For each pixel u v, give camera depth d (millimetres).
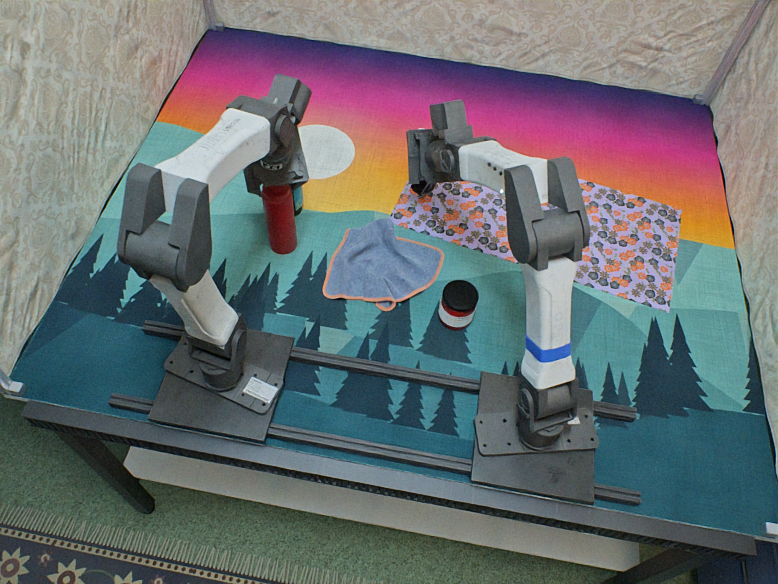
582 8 1460
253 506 1749
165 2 1401
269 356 1091
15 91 965
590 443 1020
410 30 1585
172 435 1032
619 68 1569
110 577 1621
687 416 1095
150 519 1714
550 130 1498
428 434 1053
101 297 1171
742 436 1078
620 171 1432
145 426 1038
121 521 1707
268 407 1027
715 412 1102
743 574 1441
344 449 1015
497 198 1361
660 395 1115
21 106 985
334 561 1679
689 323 1206
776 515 1003
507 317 1192
